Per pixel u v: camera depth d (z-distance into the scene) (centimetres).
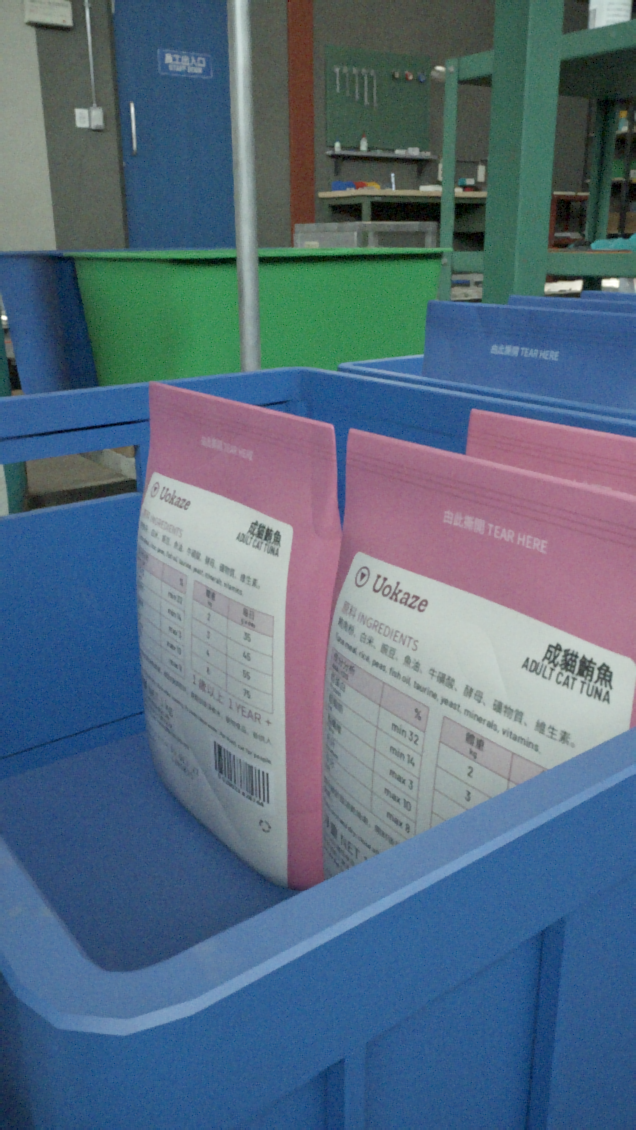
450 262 186.5
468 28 733.2
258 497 46.5
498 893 14.7
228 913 48.8
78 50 568.5
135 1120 11.5
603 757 16.6
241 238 77.4
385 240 739.8
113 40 579.9
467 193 703.9
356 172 707.5
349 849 41.7
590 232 212.2
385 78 698.2
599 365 56.1
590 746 30.4
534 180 98.4
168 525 51.9
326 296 110.8
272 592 44.5
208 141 637.5
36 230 581.7
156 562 52.8
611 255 156.7
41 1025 11.4
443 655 35.4
